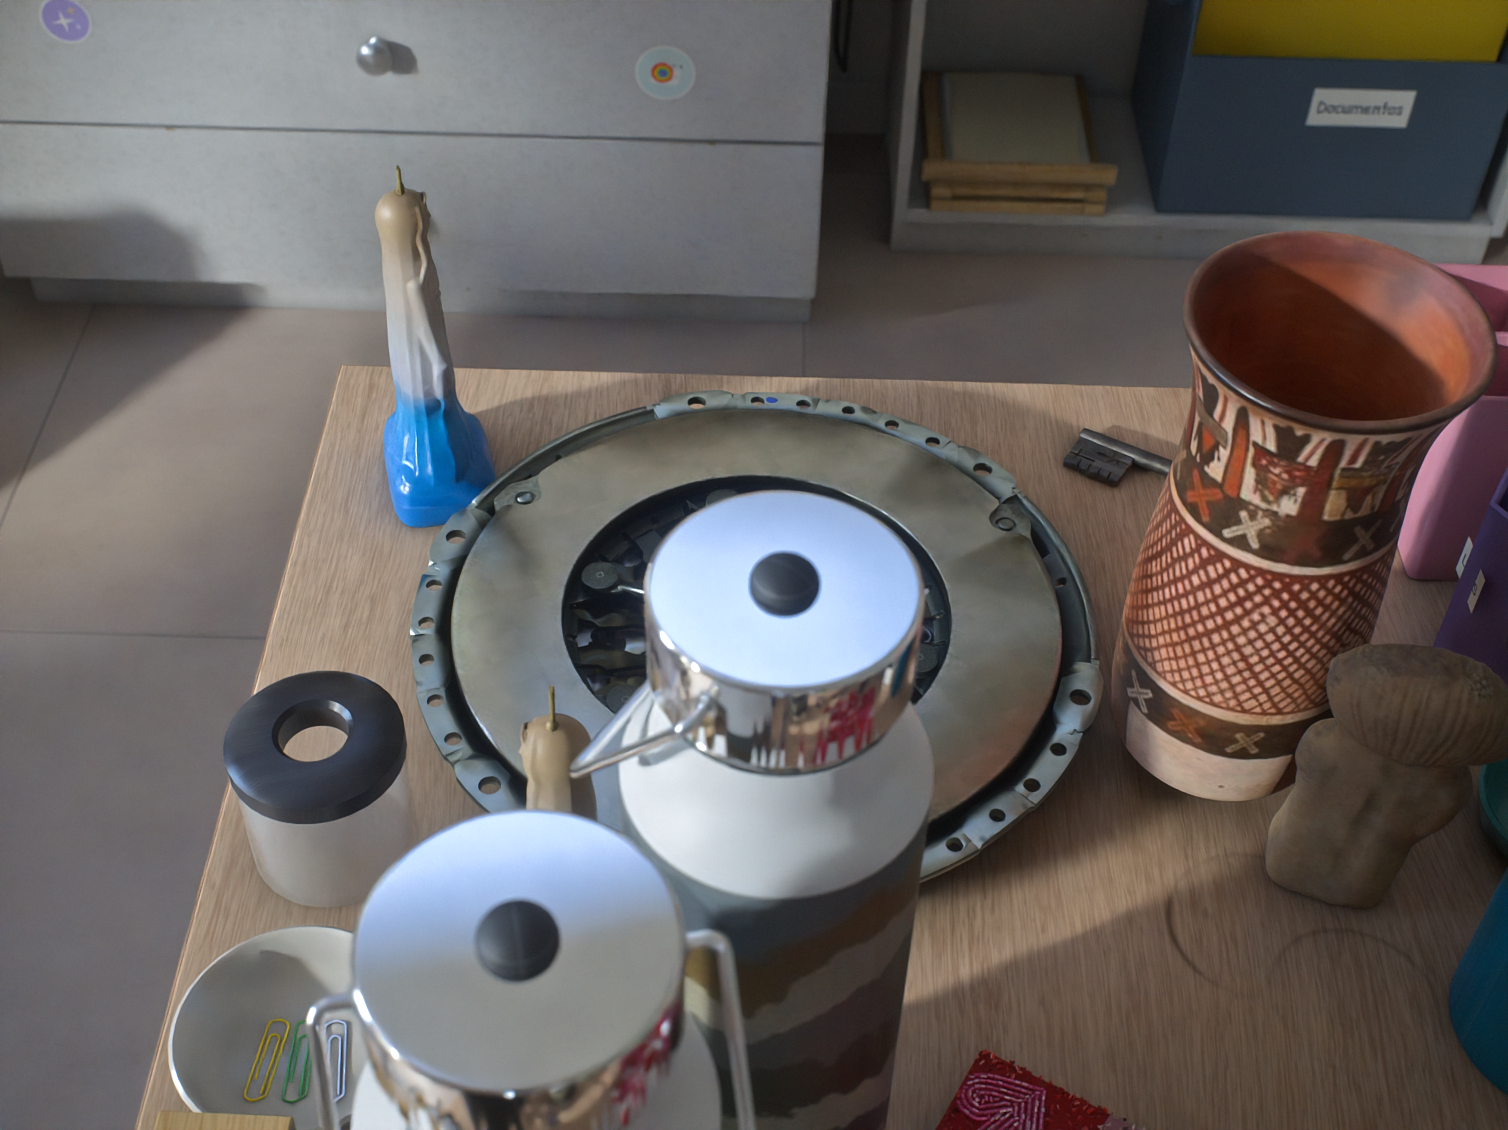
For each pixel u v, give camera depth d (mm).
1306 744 649
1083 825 711
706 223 1983
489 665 723
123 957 1534
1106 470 845
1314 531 604
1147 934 678
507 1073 329
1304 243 626
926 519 784
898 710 417
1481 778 707
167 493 1919
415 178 1951
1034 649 734
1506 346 771
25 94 1891
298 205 1977
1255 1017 655
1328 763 643
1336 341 638
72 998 1507
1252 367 646
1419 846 707
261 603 1814
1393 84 2048
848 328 2130
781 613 408
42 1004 1503
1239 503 608
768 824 426
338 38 1840
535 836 365
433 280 758
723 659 398
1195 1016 654
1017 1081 620
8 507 1901
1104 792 722
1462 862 703
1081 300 2174
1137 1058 642
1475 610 730
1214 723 665
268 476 1940
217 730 1703
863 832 432
